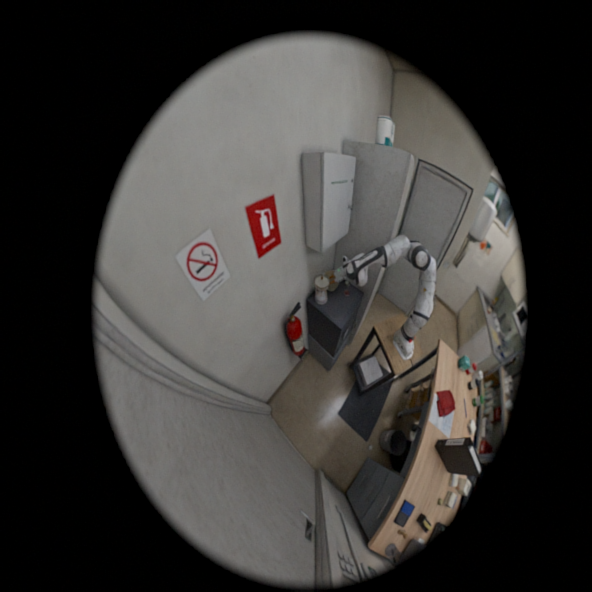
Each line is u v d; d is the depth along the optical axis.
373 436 1.232
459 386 0.632
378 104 0.546
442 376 0.725
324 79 0.262
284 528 0.254
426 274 0.530
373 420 1.334
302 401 1.543
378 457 1.082
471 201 0.570
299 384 1.663
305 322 1.364
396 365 0.809
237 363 0.772
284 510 0.351
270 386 1.362
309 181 0.535
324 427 1.360
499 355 0.577
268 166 0.399
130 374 0.144
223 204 0.350
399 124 0.733
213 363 0.599
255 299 0.691
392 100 0.584
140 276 0.192
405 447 0.891
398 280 1.994
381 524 0.313
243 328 0.702
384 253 0.604
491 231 0.729
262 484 0.413
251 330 0.765
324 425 1.373
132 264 0.157
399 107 0.594
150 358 0.229
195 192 0.254
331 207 0.621
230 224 0.408
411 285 1.829
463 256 1.367
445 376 0.718
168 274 0.281
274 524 0.247
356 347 1.900
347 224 0.847
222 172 0.289
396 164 0.469
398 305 2.230
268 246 0.603
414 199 1.168
